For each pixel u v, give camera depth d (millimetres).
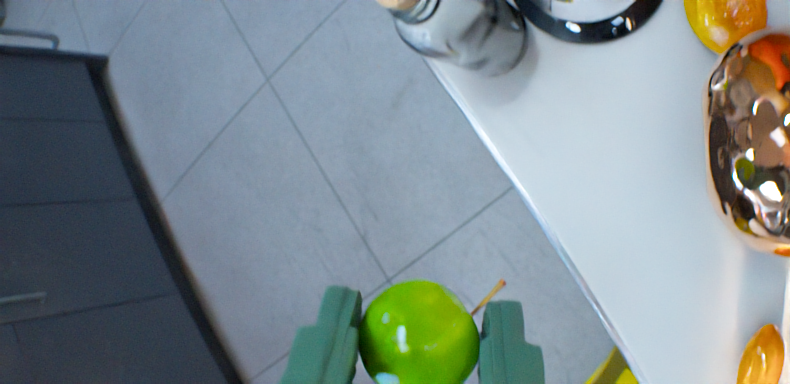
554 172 282
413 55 1344
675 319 254
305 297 1522
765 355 212
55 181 1481
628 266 265
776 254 180
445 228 1325
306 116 1496
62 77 1717
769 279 230
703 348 247
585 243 275
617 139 266
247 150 1598
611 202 268
